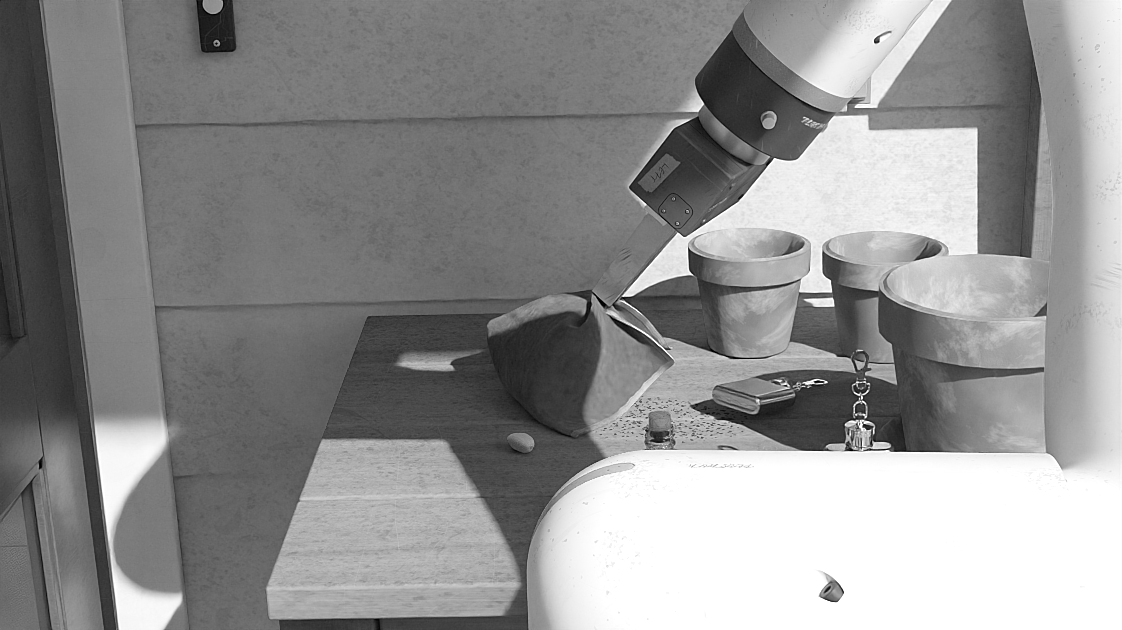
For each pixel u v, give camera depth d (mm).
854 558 552
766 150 1276
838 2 1212
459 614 1131
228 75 1594
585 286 1652
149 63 1592
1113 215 647
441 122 1612
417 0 1573
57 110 1590
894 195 1623
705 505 570
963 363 1162
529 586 592
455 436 1362
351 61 1589
